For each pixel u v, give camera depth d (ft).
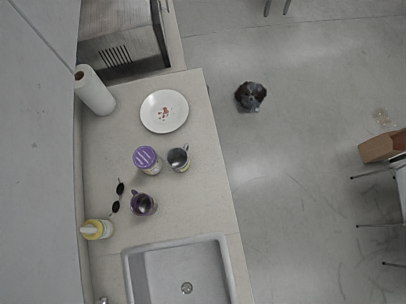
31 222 0.677
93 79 2.523
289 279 5.039
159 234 2.658
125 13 2.716
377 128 6.060
